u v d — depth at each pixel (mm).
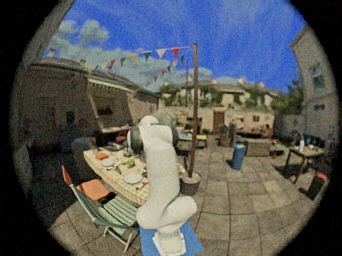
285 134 4159
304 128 1996
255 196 1022
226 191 1402
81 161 1233
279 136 4766
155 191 252
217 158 3003
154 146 291
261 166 1987
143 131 345
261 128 5351
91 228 361
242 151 2083
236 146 2272
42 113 1043
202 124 7400
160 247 219
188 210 268
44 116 1142
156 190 252
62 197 481
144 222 200
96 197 644
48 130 1327
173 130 403
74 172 1276
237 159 2139
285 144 3325
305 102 1809
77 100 2523
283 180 1008
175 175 279
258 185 1281
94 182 873
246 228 482
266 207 653
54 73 1226
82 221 374
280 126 4713
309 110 1528
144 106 6817
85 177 1251
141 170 973
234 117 6384
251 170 1936
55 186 543
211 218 860
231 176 1875
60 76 1535
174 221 232
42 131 1052
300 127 2437
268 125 4960
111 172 858
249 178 1627
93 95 3228
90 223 429
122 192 708
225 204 1082
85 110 2945
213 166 2479
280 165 1643
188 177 1537
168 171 267
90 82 2462
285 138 3808
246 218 654
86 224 372
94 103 3338
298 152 848
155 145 294
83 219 417
